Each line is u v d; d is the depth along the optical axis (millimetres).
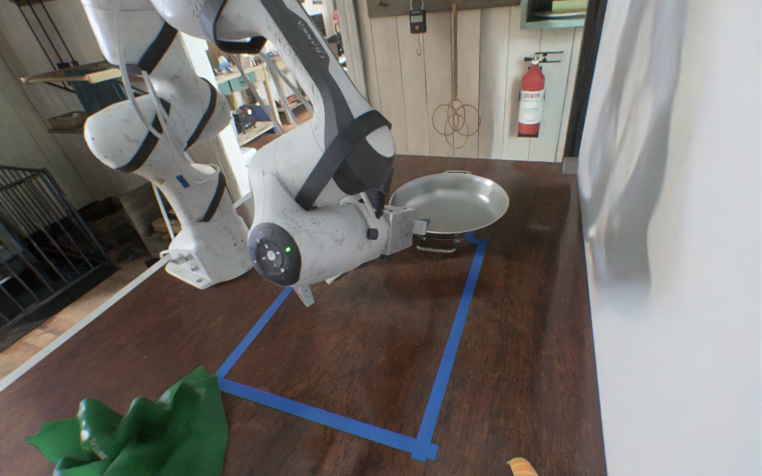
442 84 1507
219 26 371
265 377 582
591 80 923
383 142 376
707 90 286
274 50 4454
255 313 704
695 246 276
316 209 421
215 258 769
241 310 715
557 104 1399
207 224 734
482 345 592
